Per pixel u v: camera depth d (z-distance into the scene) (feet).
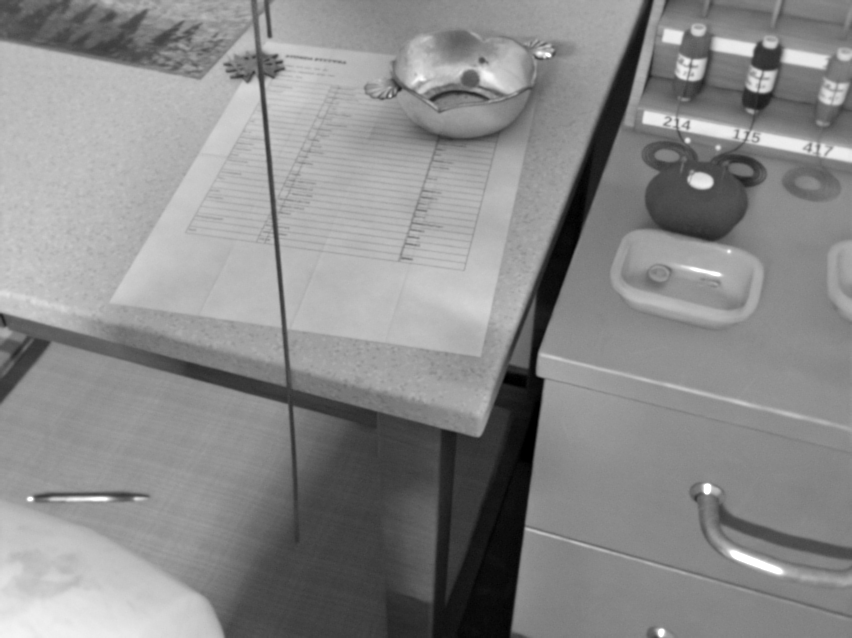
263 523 4.227
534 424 4.829
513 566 4.615
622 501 2.191
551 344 1.983
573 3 3.158
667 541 2.231
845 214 2.276
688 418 1.970
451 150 2.602
